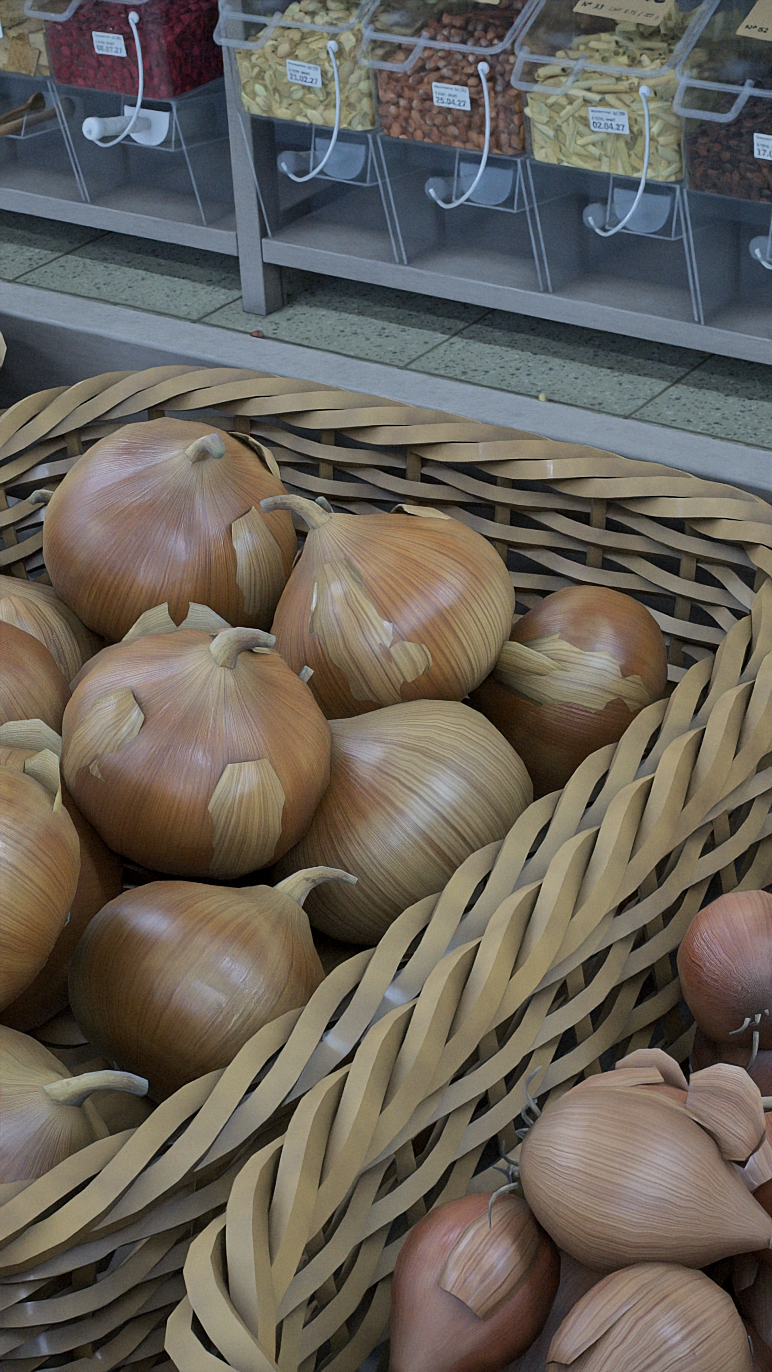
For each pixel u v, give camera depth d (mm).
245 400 816
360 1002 535
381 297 3239
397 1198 506
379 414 790
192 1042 570
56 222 3540
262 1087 514
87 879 625
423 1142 606
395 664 666
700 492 733
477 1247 461
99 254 3424
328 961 671
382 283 3076
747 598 723
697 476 763
